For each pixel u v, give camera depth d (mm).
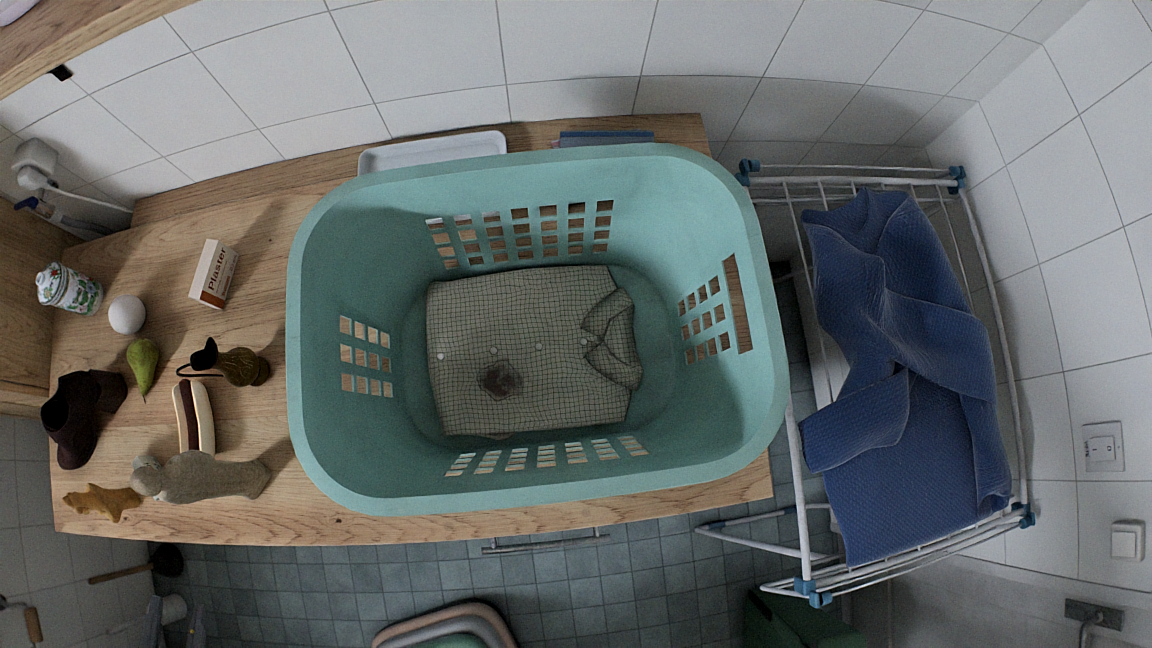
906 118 834
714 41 636
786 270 1727
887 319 714
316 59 562
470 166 515
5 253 579
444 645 1214
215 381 692
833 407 695
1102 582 526
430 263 677
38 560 896
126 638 1163
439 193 540
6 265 583
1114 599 488
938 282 714
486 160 517
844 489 698
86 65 412
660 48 648
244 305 717
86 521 626
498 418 664
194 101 563
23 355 626
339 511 667
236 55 509
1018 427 736
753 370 523
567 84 713
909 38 604
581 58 657
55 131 491
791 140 923
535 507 683
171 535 638
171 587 1402
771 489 700
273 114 647
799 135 904
